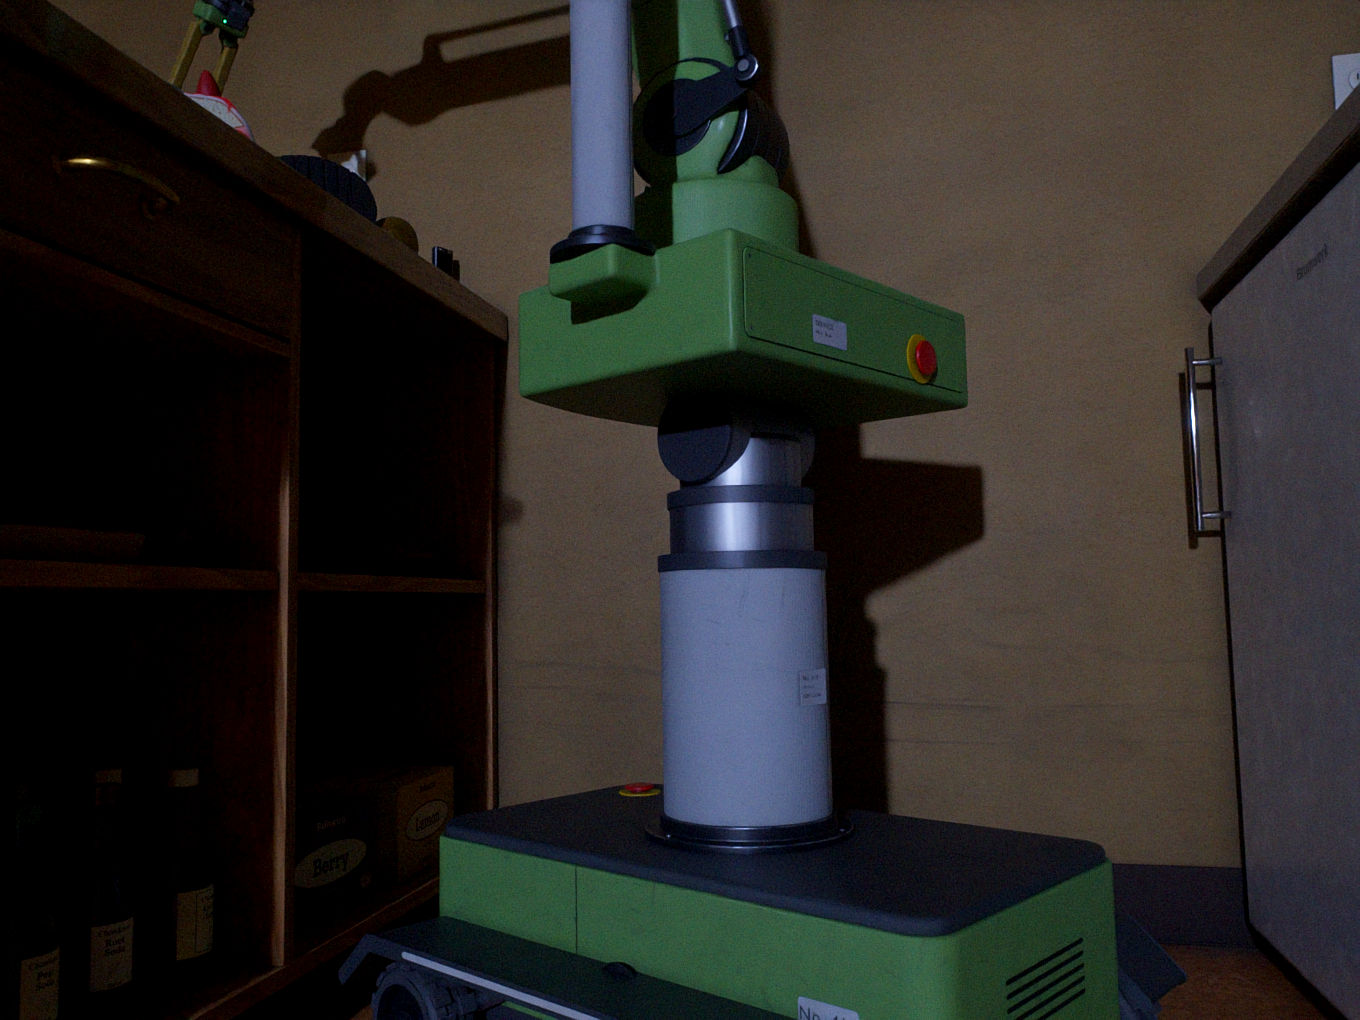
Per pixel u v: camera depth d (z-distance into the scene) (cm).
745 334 85.6
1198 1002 124.0
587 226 89.2
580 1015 83.6
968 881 84.8
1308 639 114.1
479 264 175.3
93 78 86.4
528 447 171.1
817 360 92.6
